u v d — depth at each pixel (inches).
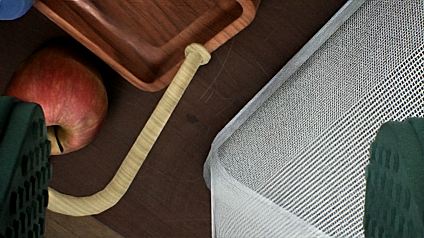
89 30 19.19
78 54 20.23
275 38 19.19
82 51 20.54
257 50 19.57
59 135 20.06
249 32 19.26
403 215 4.60
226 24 17.95
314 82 17.86
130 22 19.54
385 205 4.95
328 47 17.88
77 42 20.81
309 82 18.07
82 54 20.37
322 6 18.25
